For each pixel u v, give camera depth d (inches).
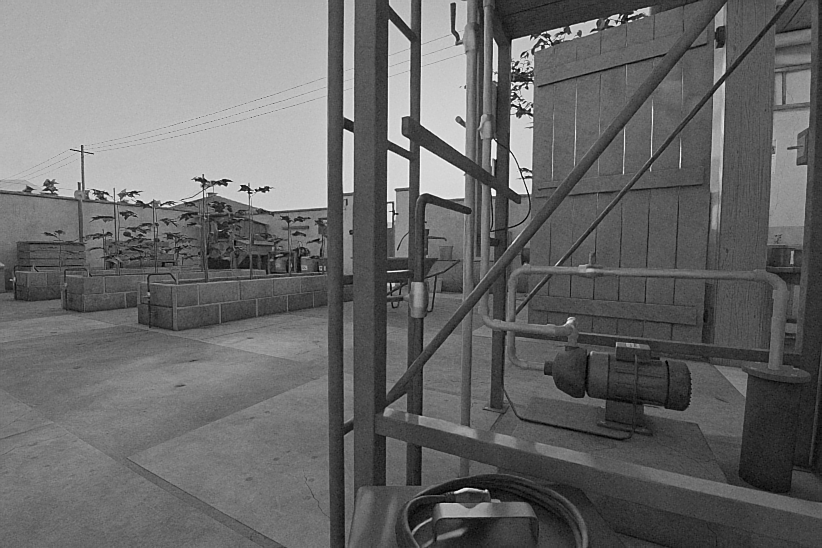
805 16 106.67
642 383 40.83
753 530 15.39
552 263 101.65
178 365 77.34
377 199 24.01
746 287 76.93
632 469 18.23
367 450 24.98
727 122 76.94
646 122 86.30
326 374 73.09
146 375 70.58
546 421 44.22
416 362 23.50
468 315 38.01
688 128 81.31
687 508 16.55
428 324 126.77
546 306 102.45
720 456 42.86
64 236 251.63
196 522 31.87
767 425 36.08
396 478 39.04
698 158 80.48
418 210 27.57
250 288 133.48
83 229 261.31
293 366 78.00
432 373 74.31
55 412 53.08
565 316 100.09
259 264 143.76
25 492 34.78
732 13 75.25
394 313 149.73
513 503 16.14
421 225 27.61
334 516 26.20
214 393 62.20
